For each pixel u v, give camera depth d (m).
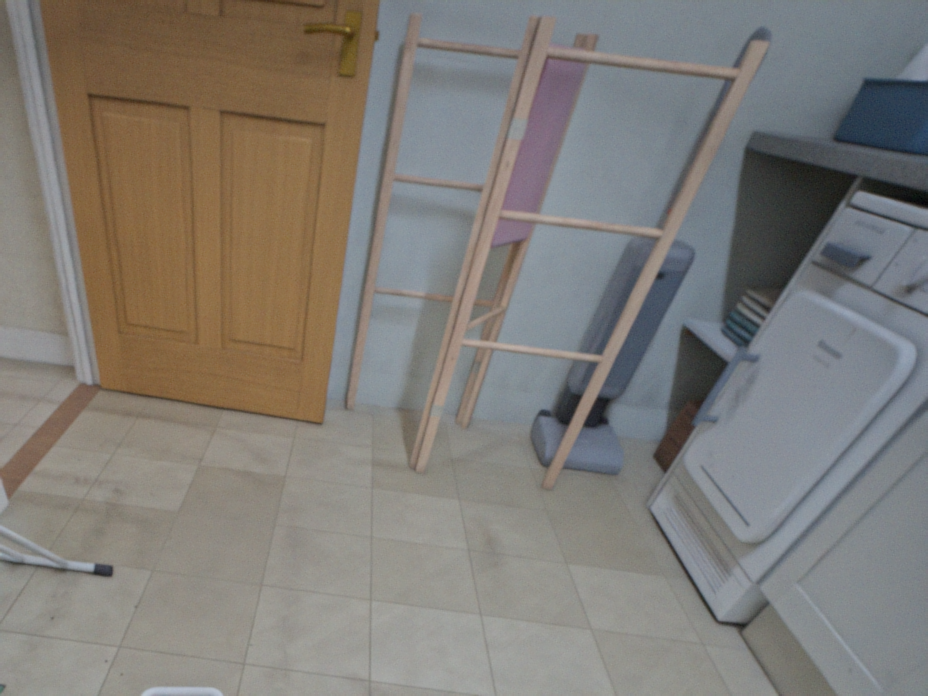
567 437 1.853
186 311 1.980
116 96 1.597
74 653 1.292
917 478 1.094
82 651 1.298
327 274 1.822
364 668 1.337
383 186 1.779
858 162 1.291
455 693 1.307
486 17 1.554
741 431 1.499
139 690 1.235
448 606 1.517
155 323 2.027
